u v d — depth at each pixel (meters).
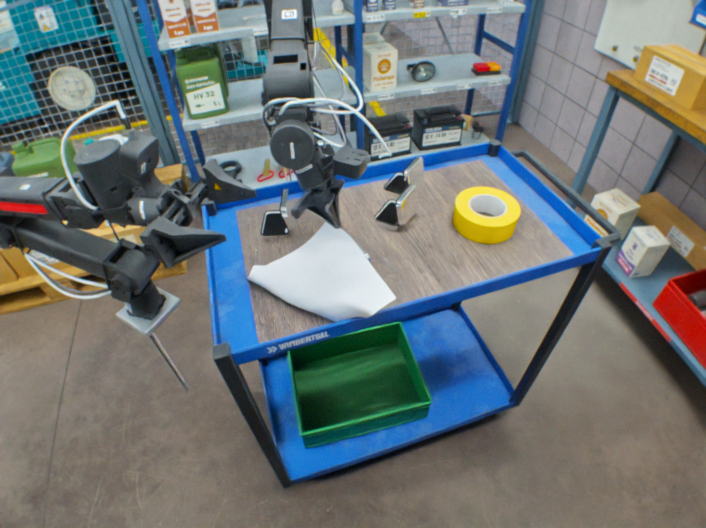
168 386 1.522
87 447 1.346
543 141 2.717
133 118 3.192
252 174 2.300
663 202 1.793
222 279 0.802
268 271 0.754
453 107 2.422
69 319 1.754
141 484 1.264
